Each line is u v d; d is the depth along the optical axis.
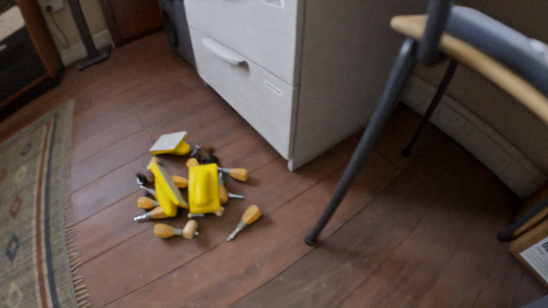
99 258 0.445
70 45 1.286
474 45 0.120
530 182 0.435
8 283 0.346
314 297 0.399
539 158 0.396
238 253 0.466
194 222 0.492
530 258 0.324
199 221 0.518
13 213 0.500
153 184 0.590
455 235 0.449
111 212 0.530
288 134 0.493
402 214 0.505
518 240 0.368
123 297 0.390
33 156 0.678
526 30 0.302
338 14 0.339
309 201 0.546
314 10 0.308
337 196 0.338
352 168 0.291
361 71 0.495
